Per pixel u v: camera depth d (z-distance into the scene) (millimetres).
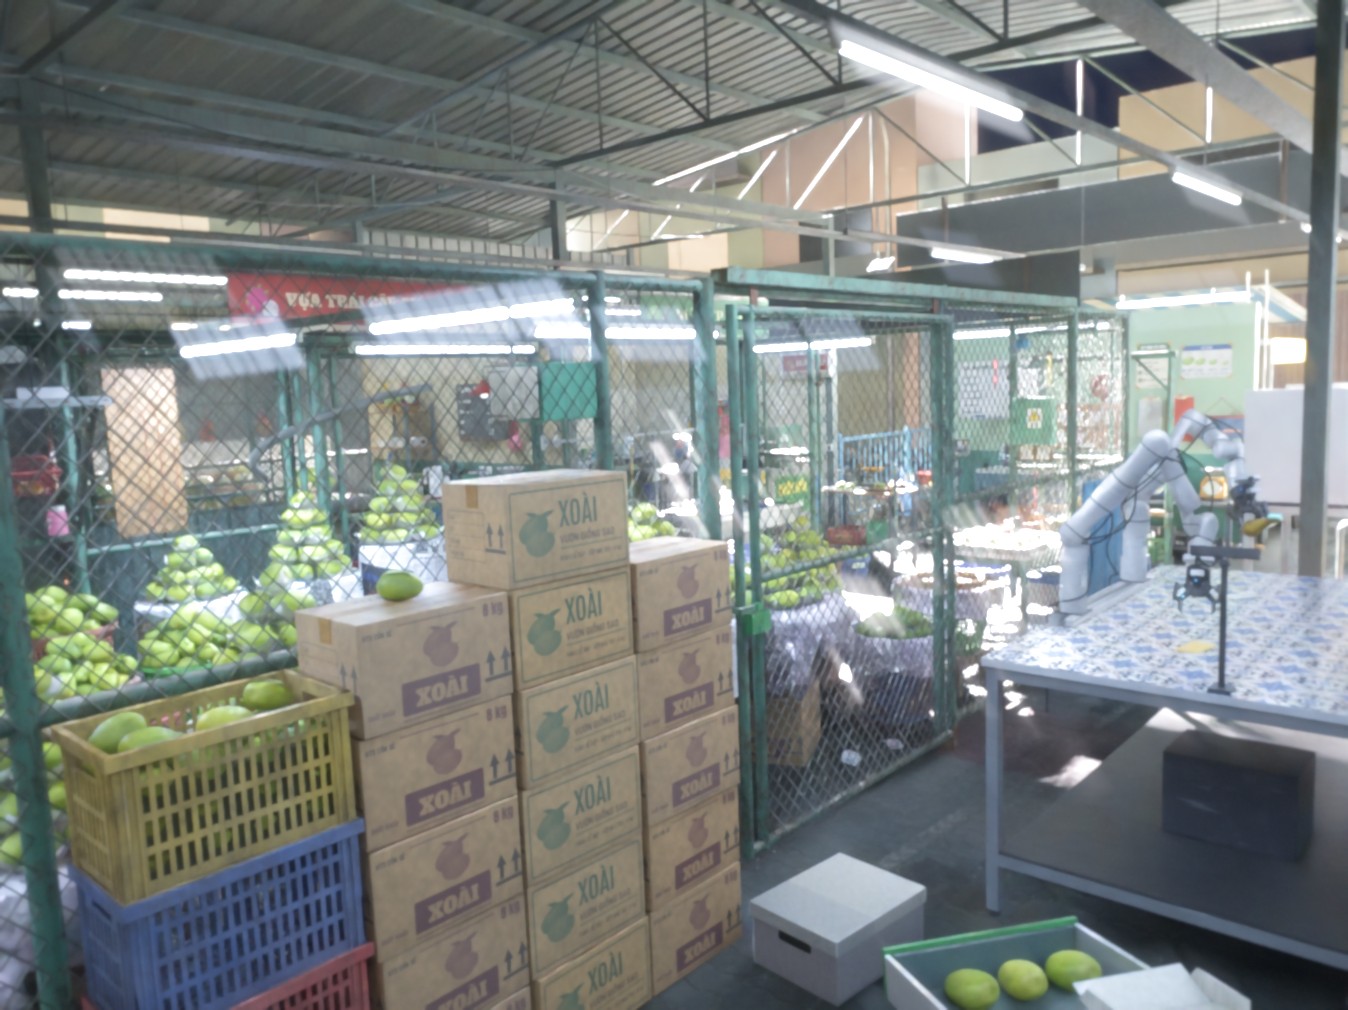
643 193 9637
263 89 9373
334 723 2166
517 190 7706
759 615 3633
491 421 9784
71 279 11896
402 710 2300
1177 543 9280
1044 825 3488
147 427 5293
